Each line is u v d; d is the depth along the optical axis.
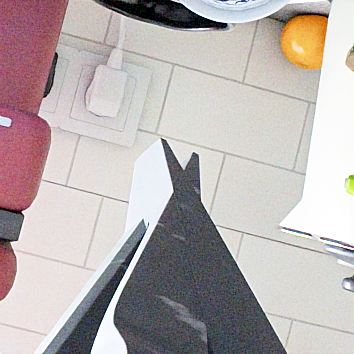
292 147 0.832
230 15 0.500
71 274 0.807
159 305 0.136
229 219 0.822
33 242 0.806
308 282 0.824
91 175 0.815
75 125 0.807
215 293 0.145
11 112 0.403
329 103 0.570
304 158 0.832
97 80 0.787
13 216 0.399
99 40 0.824
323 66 0.594
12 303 0.800
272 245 0.824
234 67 0.833
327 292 0.825
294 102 0.835
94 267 0.809
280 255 0.824
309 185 0.580
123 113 0.811
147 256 0.144
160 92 0.826
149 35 0.829
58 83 0.808
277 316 0.819
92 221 0.812
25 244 0.805
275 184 0.828
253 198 0.826
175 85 0.827
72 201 0.812
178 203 0.160
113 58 0.794
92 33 0.824
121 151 0.819
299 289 0.823
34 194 0.402
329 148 0.560
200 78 0.830
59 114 0.807
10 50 0.546
